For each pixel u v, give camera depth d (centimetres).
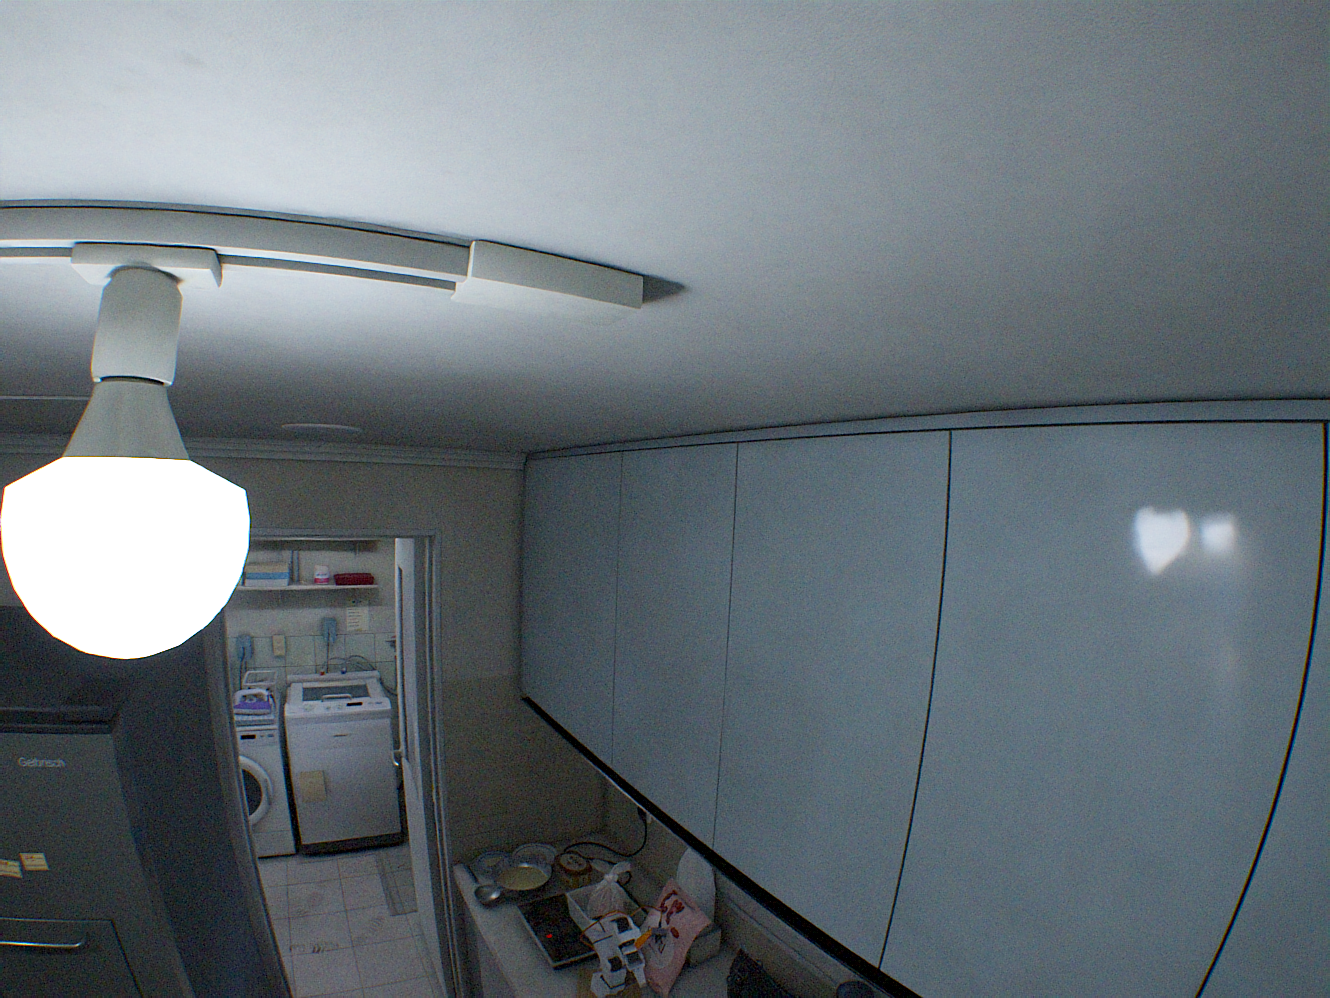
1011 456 61.5
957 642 67.0
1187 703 44.1
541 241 26.7
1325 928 27.6
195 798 106.9
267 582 316.0
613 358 52.1
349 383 64.9
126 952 60.0
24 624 94.6
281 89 13.4
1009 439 61.6
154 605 18.1
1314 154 10.2
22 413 70.3
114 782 62.0
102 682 69.8
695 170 19.9
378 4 10.7
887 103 14.7
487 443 154.8
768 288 32.2
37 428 99.1
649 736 126.2
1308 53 6.9
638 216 23.9
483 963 168.0
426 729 193.8
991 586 63.5
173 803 88.5
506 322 40.9
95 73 10.0
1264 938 32.5
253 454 147.7
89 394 62.3
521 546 194.7
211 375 56.4
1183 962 38.8
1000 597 62.5
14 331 30.9
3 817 50.9
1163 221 17.5
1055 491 57.0
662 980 131.4
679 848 175.2
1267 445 38.4
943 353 42.5
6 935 47.8
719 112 16.1
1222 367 33.5
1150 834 45.2
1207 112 10.9
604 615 144.0
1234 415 41.2
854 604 80.9
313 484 158.7
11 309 26.3
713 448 108.4
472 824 190.1
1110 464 51.8
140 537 17.1
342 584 338.9
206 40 10.4
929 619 70.5
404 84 14.2
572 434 124.2
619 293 30.4
